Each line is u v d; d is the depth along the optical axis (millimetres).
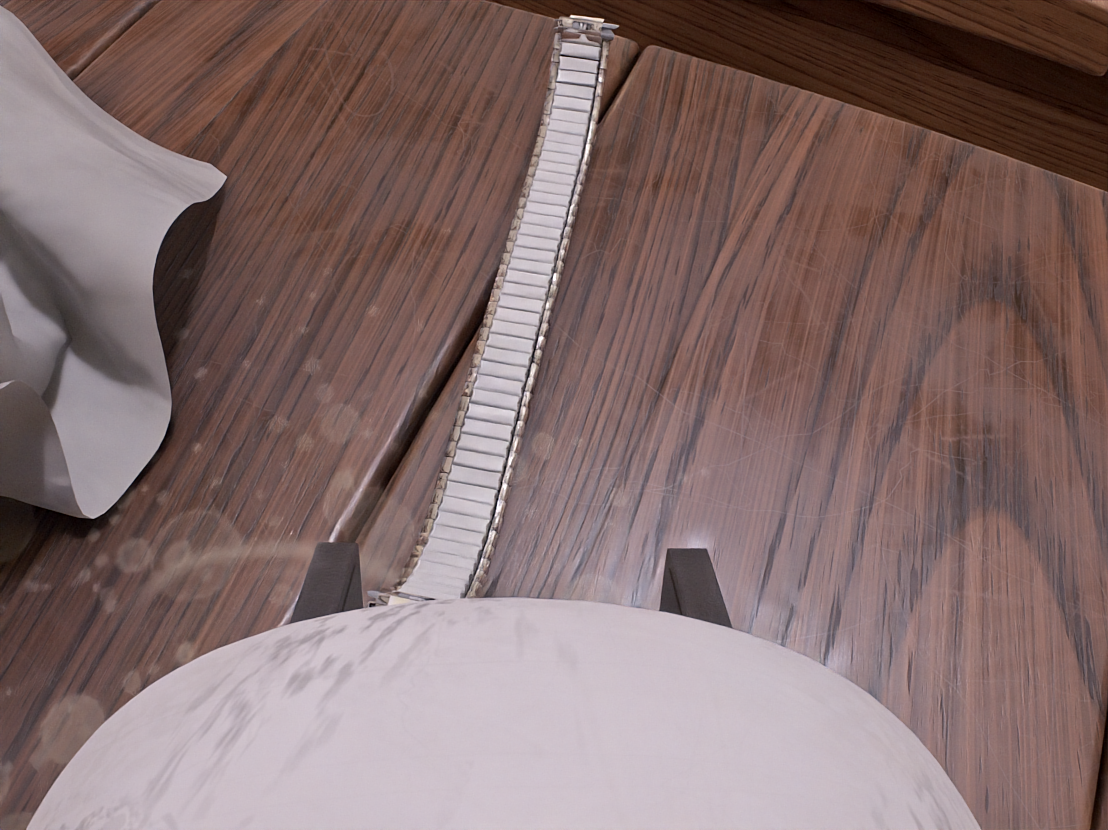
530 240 203
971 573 169
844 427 186
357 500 175
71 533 169
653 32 416
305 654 56
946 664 160
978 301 205
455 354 196
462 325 198
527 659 54
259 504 174
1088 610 165
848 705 59
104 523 170
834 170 226
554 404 187
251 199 216
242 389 187
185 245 208
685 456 181
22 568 165
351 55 246
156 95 237
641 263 208
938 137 235
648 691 52
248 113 233
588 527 173
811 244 213
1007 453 184
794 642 162
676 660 56
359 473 178
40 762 146
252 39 250
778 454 182
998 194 224
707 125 234
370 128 230
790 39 389
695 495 177
